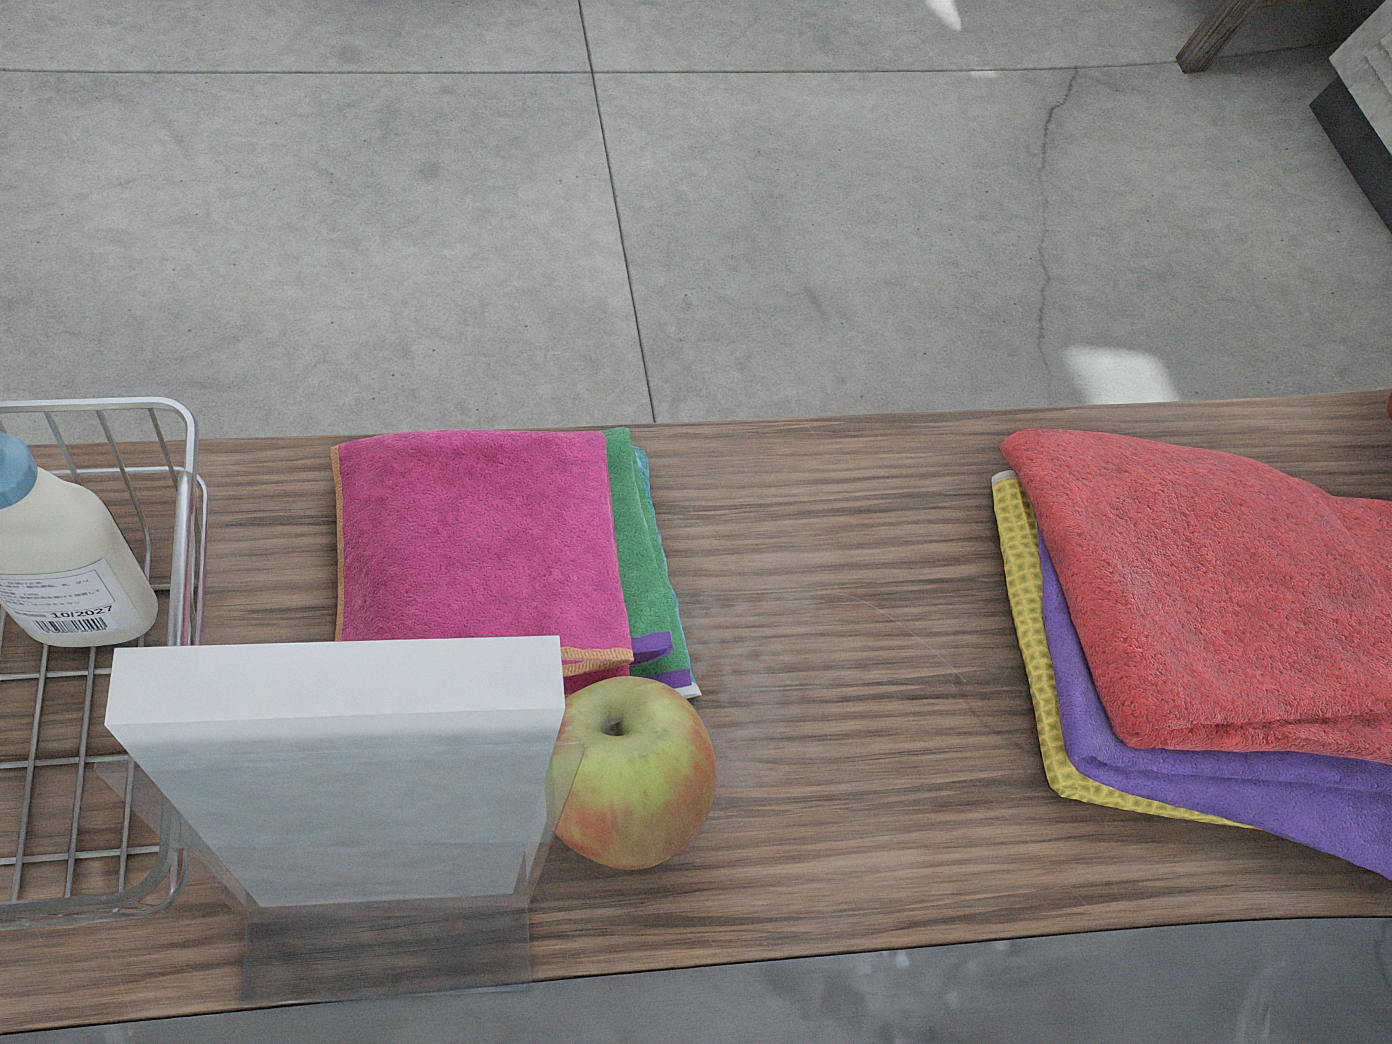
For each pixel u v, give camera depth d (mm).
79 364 1630
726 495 518
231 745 239
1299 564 480
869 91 2065
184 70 1954
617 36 2088
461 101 1969
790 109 2024
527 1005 403
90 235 1752
